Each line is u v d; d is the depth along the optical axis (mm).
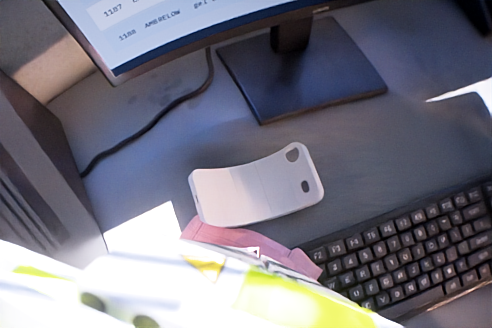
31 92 431
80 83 435
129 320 52
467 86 190
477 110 188
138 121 386
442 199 208
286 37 259
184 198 356
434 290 213
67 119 440
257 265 85
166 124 368
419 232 219
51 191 298
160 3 173
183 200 356
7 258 73
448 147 212
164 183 367
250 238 292
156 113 375
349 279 256
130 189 386
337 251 261
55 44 348
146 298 51
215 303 53
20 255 75
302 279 87
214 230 303
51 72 403
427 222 218
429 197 215
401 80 232
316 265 275
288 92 291
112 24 187
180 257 66
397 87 236
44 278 66
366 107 258
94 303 53
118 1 164
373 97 253
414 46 217
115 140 399
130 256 64
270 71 299
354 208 272
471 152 197
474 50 178
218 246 102
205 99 347
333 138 280
